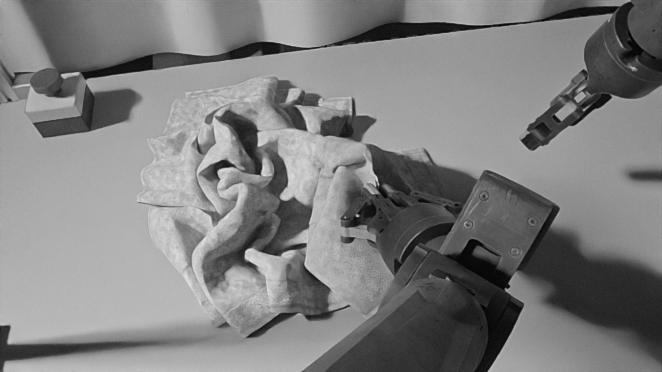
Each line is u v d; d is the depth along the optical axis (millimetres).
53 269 590
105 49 760
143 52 794
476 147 687
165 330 548
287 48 1088
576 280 575
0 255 601
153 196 621
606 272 580
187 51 798
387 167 590
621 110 723
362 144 558
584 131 701
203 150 656
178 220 589
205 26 753
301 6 746
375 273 541
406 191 598
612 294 564
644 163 669
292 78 767
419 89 751
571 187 648
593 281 574
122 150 691
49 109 665
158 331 547
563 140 692
